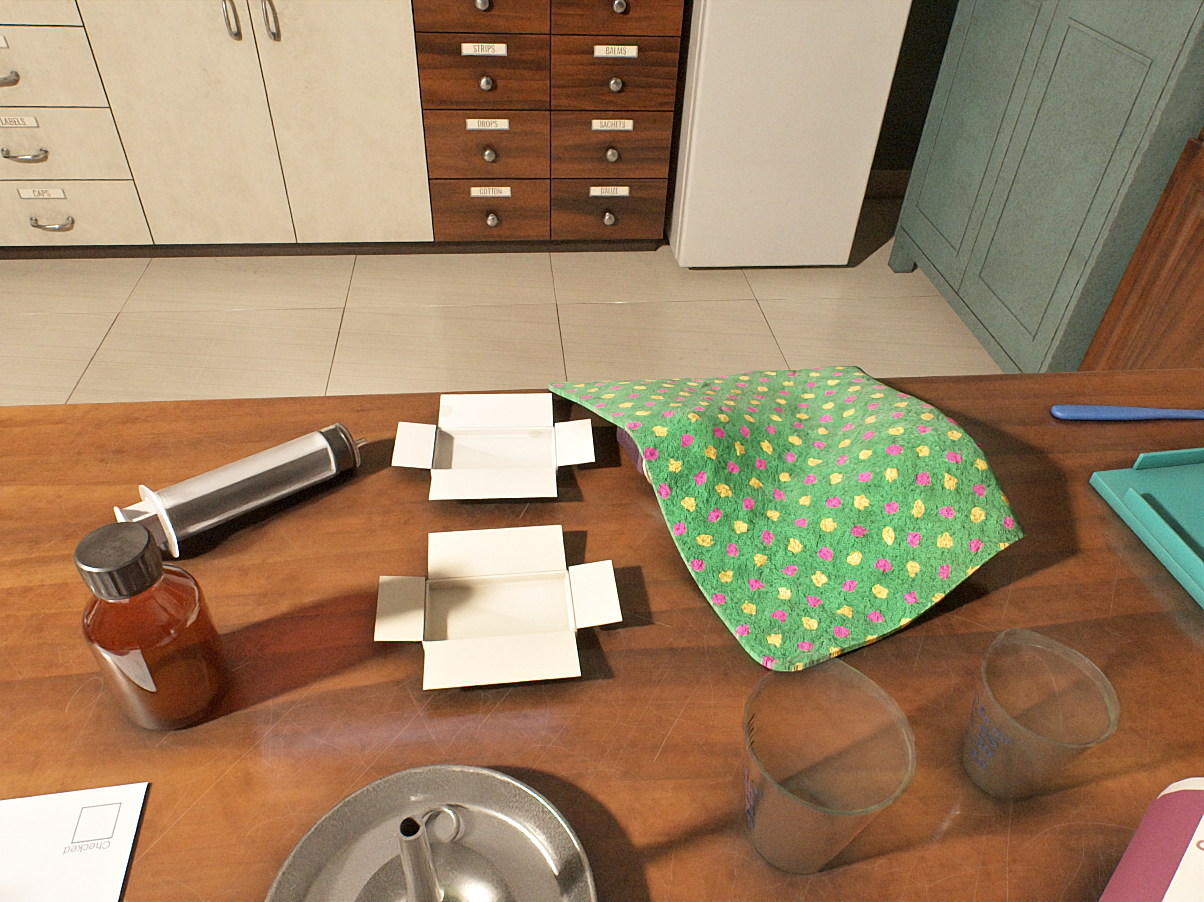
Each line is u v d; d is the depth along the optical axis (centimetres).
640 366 229.8
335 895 36.0
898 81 294.0
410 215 254.2
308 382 217.3
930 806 40.5
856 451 53.6
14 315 234.3
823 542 50.9
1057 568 52.6
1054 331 196.4
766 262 266.0
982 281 224.4
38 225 239.1
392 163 243.7
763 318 251.4
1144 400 66.8
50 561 49.3
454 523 53.2
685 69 243.5
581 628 47.5
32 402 206.1
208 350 225.9
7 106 223.4
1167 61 160.2
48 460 55.8
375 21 219.8
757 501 52.5
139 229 247.3
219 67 222.4
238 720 42.2
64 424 58.6
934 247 248.9
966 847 39.1
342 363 224.3
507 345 234.3
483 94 234.5
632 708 43.8
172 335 230.5
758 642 46.8
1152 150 166.9
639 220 263.8
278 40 220.0
